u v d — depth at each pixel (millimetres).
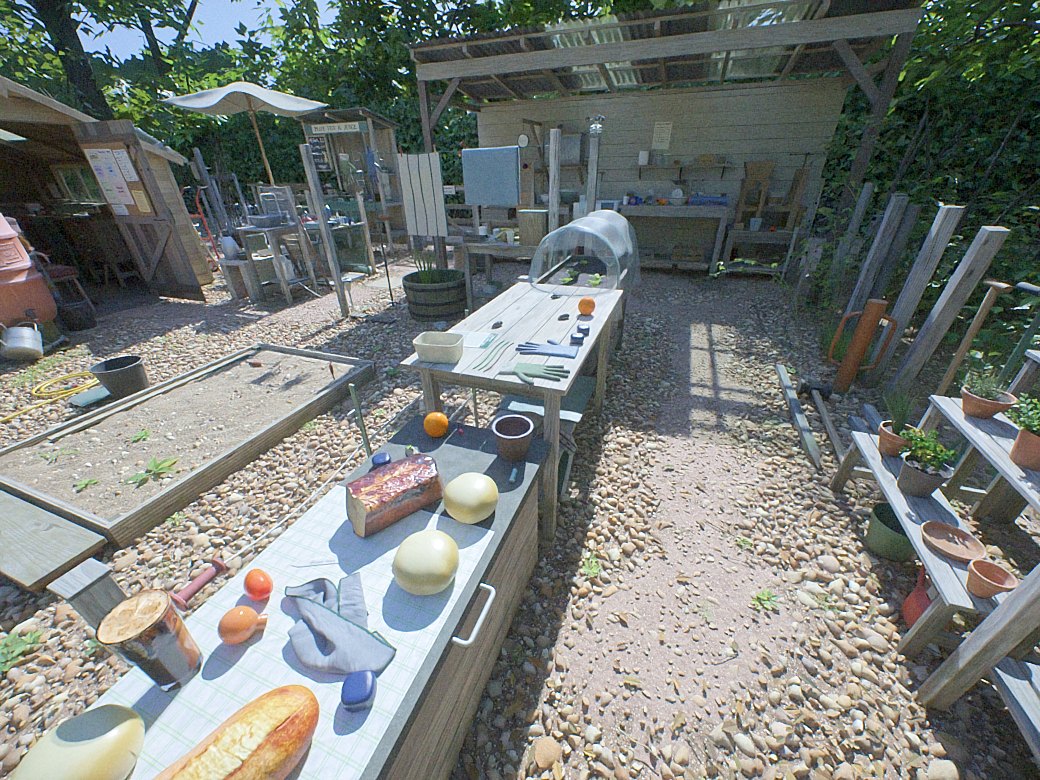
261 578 803
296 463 2152
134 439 2184
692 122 4968
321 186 6754
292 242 4764
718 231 4907
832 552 1604
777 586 1467
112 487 1868
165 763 592
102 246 5129
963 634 1314
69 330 3922
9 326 3323
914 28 3090
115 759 552
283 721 575
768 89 4586
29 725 1152
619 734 1105
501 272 5789
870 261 2946
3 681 1237
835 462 2076
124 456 2069
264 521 1791
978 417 1449
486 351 1477
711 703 1154
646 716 1131
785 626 1340
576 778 1031
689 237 5575
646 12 3493
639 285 5040
